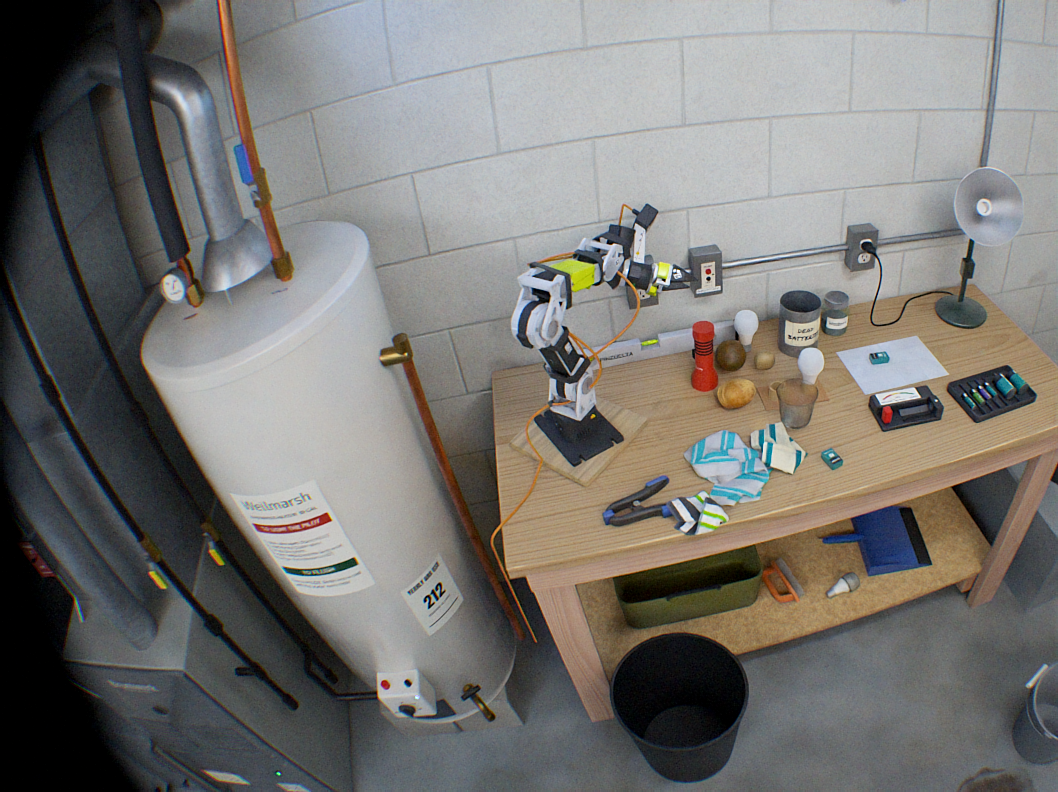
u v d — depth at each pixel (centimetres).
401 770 153.1
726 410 151.0
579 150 139.3
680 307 170.6
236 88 74.0
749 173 154.1
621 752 165.7
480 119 128.4
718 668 160.1
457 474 181.4
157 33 85.7
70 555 70.7
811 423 147.0
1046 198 183.8
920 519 210.3
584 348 169.5
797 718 174.0
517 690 178.2
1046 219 188.7
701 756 139.0
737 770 161.1
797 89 144.5
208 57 96.6
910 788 152.0
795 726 171.9
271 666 128.0
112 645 86.1
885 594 188.1
